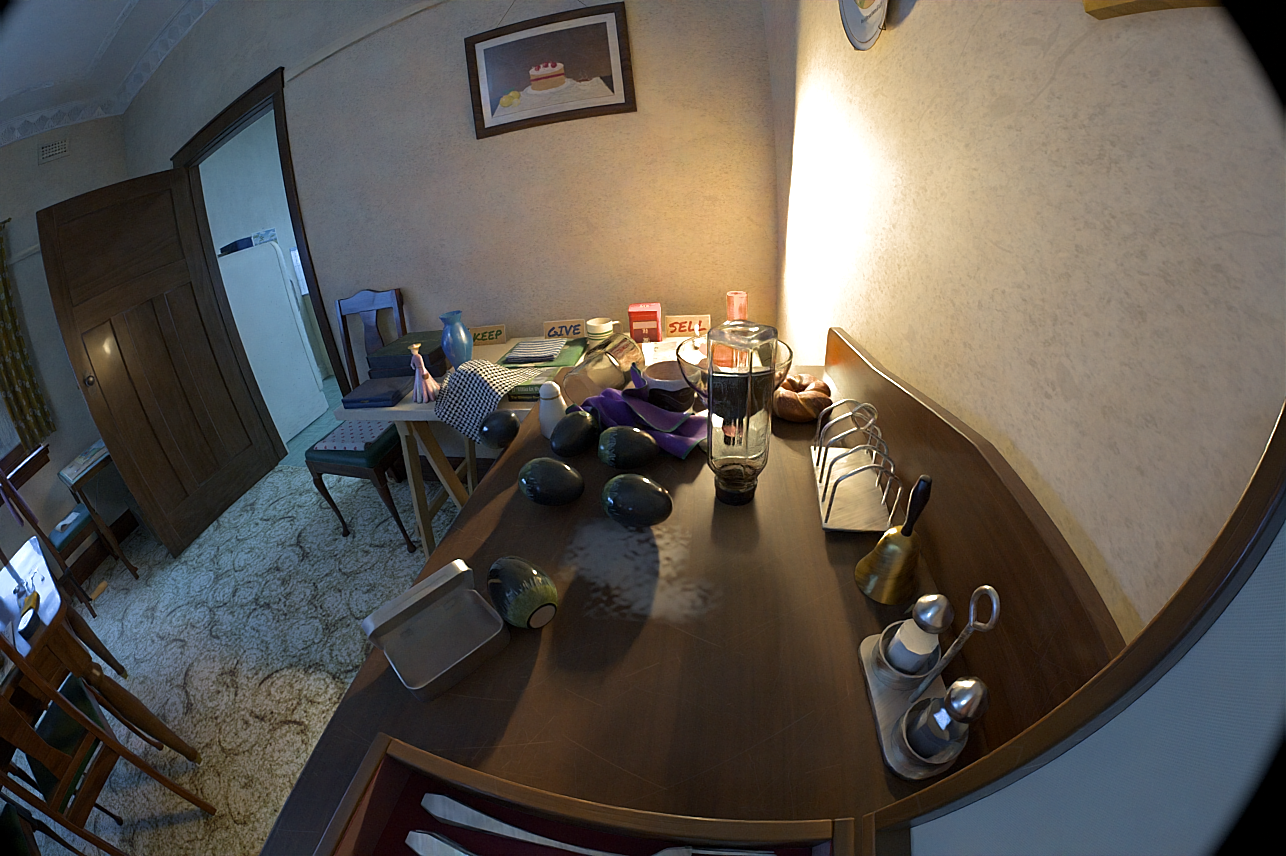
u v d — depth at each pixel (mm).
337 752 216
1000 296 257
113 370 1229
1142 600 101
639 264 1422
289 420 2695
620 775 213
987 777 77
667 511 388
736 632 300
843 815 164
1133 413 125
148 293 1382
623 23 983
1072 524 175
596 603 340
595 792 204
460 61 1120
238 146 2383
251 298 2271
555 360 1285
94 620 1070
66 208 738
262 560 1620
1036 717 132
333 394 3431
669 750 225
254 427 2210
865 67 409
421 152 1315
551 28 1026
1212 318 61
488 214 1411
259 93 1176
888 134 405
